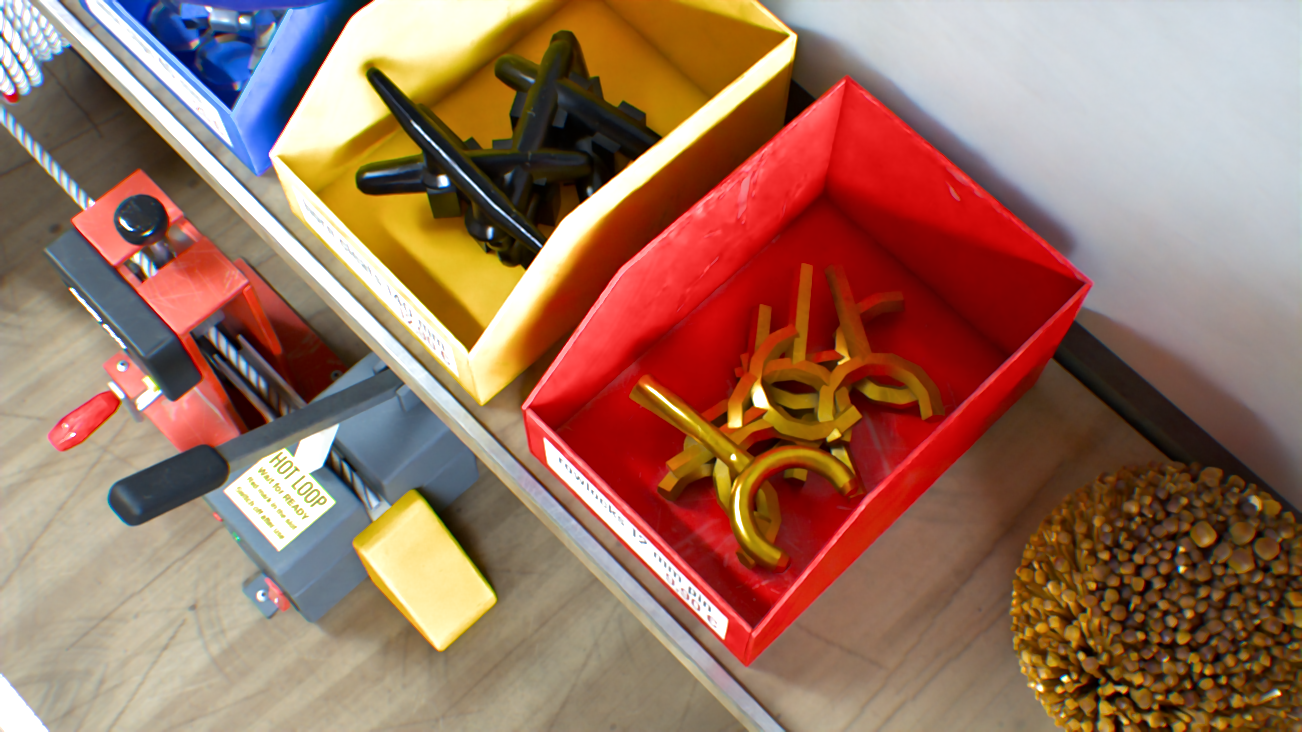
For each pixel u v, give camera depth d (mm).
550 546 1222
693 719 1173
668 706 1176
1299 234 667
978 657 818
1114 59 681
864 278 896
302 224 907
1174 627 711
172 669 1179
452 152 831
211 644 1187
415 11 851
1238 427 800
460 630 1185
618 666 1187
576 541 829
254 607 1199
